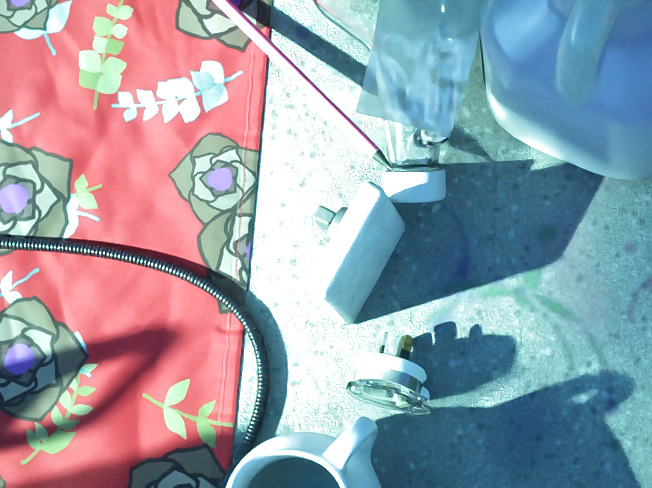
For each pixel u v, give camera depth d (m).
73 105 1.037
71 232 1.022
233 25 1.036
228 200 1.015
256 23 1.034
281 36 1.032
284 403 0.988
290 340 0.995
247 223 1.011
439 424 0.976
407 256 0.997
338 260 0.924
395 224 0.975
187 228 1.014
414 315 0.990
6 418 1.004
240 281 1.004
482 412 0.974
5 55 1.049
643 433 0.962
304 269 1.002
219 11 1.039
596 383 0.970
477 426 0.973
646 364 0.969
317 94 0.996
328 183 1.011
